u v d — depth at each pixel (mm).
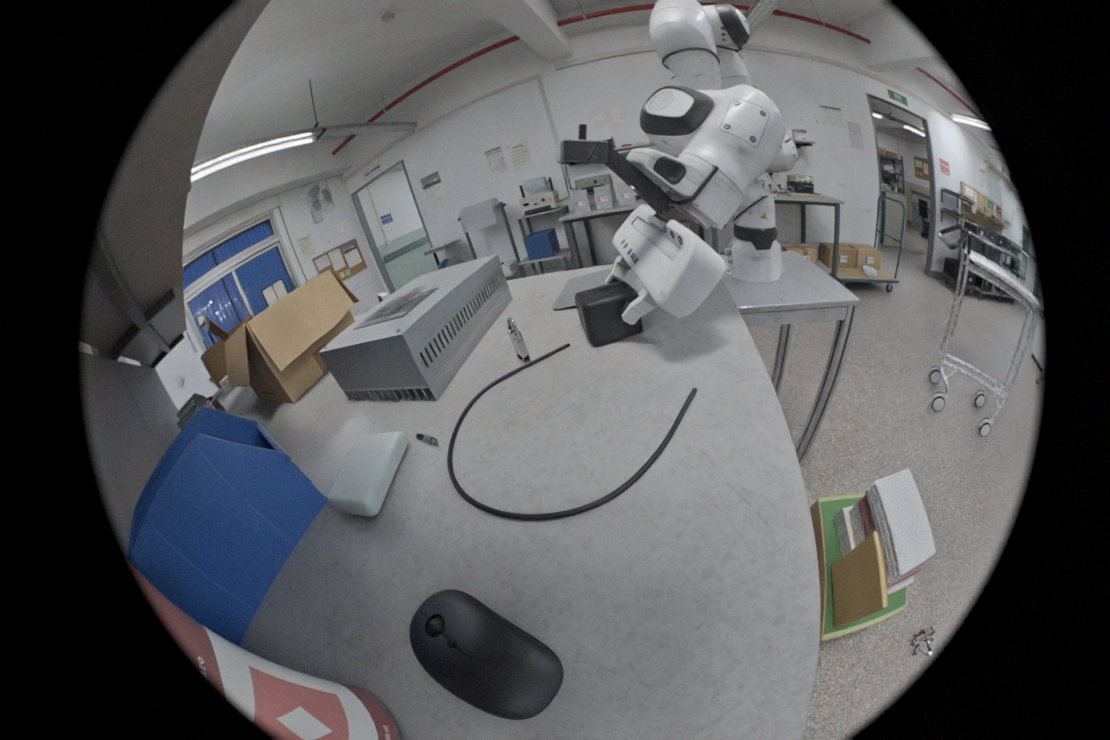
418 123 2544
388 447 251
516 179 2795
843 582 341
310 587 138
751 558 123
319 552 172
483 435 274
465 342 411
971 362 652
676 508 169
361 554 174
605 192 2164
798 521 128
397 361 317
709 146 231
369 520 204
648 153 231
